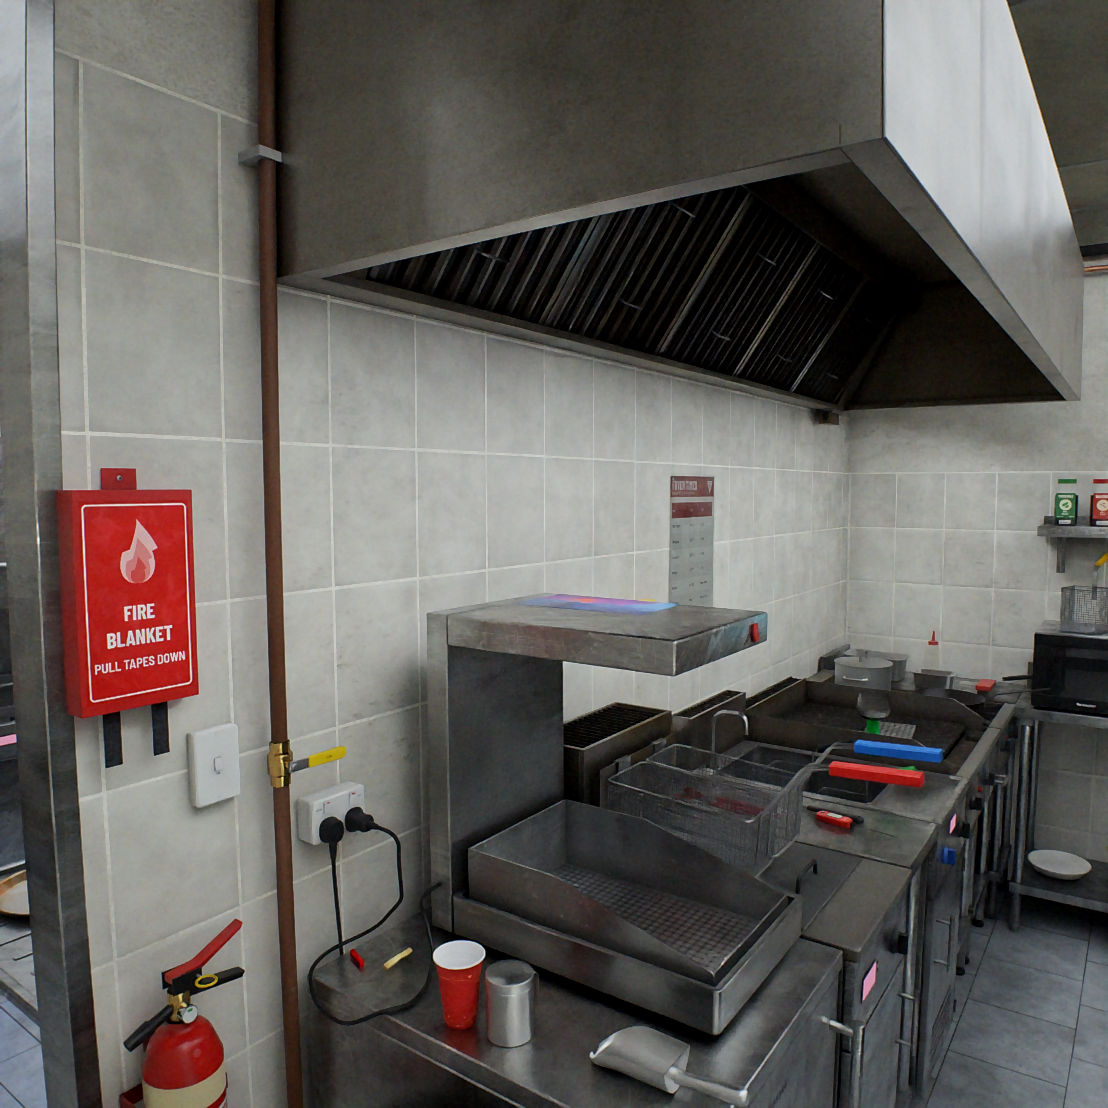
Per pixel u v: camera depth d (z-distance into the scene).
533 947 1.417
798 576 3.412
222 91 1.264
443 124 1.094
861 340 3.214
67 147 1.081
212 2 1.240
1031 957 3.034
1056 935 3.182
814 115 0.817
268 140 1.271
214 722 1.300
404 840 1.649
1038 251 1.813
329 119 1.220
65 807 1.116
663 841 1.640
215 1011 1.315
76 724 1.127
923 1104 2.297
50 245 1.070
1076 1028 2.611
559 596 1.733
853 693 3.152
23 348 1.068
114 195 1.136
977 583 3.626
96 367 1.129
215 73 1.252
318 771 1.470
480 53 1.051
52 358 1.080
